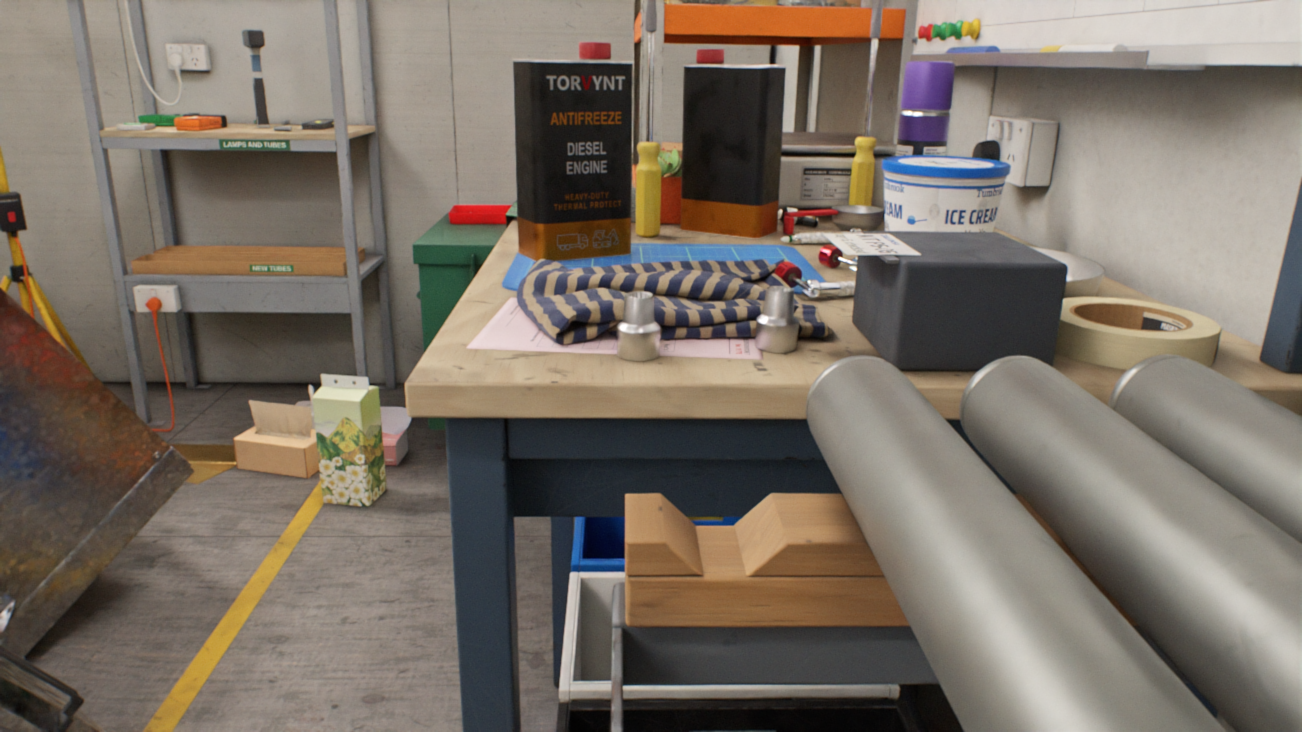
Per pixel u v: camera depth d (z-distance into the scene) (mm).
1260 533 263
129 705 1657
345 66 2915
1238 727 239
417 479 2559
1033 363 410
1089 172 991
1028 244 1071
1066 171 1042
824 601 338
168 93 2924
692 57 2963
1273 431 344
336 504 2409
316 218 3087
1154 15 777
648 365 625
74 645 1821
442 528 2296
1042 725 199
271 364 3242
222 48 2887
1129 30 815
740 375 608
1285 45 625
